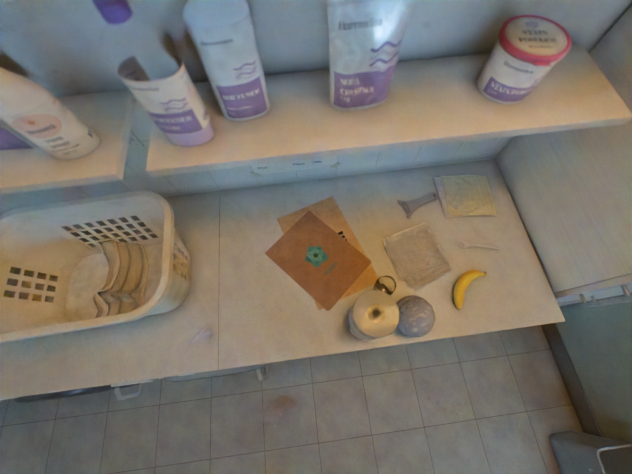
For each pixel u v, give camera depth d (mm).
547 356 1657
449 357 1662
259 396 1598
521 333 1707
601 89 614
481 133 574
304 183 1050
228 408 1578
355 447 1501
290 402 1585
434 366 1645
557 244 856
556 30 524
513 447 1492
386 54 504
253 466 1476
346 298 887
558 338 1602
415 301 777
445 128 578
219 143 571
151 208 804
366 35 471
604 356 1353
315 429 1535
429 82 628
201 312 876
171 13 514
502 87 569
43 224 793
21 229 779
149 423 1555
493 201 1011
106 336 853
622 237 673
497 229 969
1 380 810
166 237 712
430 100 608
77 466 1484
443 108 599
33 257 824
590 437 1376
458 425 1533
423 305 765
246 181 1019
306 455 1491
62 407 1589
